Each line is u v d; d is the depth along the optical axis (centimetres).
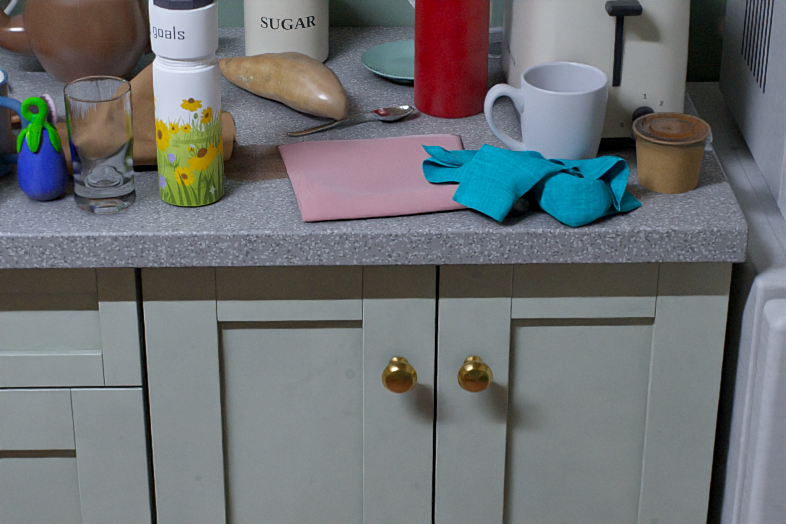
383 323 178.4
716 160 184.9
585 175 173.4
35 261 170.9
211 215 173.2
